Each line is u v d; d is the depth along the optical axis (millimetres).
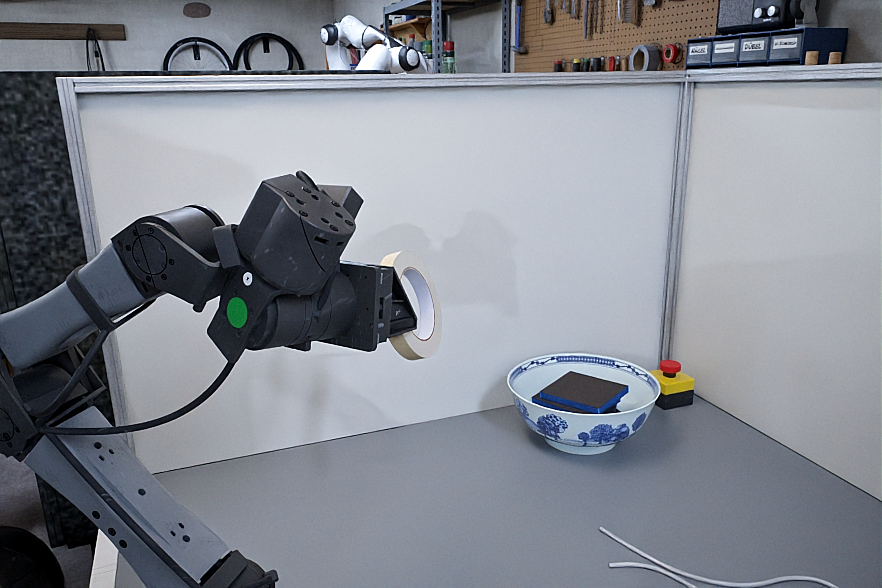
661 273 1406
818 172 1066
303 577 893
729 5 2131
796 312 1136
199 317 1100
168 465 1147
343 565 914
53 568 1651
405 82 1098
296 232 487
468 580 882
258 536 977
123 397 1072
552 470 1129
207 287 527
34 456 634
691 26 2433
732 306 1269
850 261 1033
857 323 1034
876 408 1022
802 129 1084
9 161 1527
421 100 1135
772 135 1139
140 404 1104
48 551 1671
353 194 591
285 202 489
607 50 2899
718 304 1303
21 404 618
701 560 912
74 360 677
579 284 1342
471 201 1214
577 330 1369
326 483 1104
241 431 1176
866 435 1043
